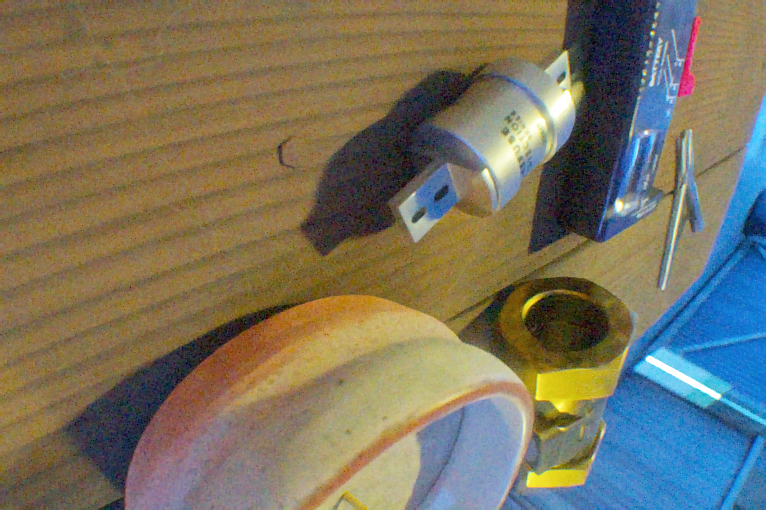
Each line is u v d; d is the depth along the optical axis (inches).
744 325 151.61
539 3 4.91
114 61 2.66
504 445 5.03
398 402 2.97
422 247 5.39
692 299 163.96
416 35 4.05
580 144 6.50
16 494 3.33
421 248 5.39
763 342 144.02
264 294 4.19
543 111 4.00
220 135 3.31
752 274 182.25
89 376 3.40
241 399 3.16
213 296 3.85
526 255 7.16
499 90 4.00
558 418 6.83
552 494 102.99
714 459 112.16
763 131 141.82
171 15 2.75
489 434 5.19
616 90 5.78
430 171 4.04
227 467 2.84
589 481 109.68
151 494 3.07
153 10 2.67
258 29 3.15
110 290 3.25
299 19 3.31
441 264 5.78
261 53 3.24
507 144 3.81
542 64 4.49
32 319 2.95
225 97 3.22
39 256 2.83
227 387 3.25
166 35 2.79
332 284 4.69
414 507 5.64
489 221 6.08
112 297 3.28
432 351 3.51
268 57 3.29
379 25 3.76
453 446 5.57
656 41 5.36
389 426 2.84
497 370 3.70
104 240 3.08
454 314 6.52
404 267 5.33
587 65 5.98
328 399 2.99
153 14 2.68
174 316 3.69
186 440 3.10
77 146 2.73
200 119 3.17
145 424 3.92
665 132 6.75
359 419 2.85
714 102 10.50
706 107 10.21
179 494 2.97
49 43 2.38
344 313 3.86
